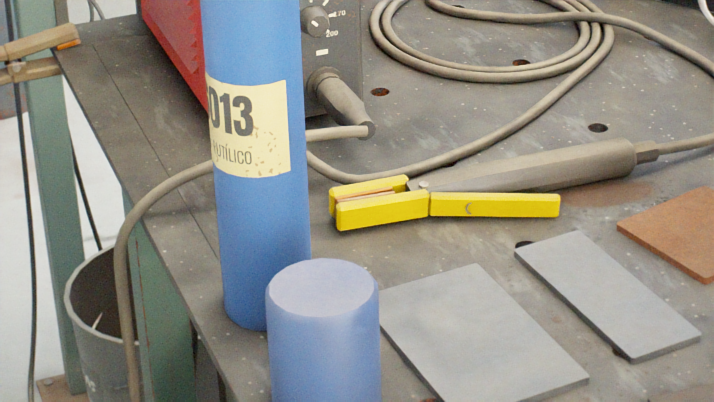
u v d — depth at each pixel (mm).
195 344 1887
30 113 2161
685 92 1419
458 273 1137
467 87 1437
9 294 2629
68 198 2219
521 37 1539
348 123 1287
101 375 2056
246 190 1033
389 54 1500
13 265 2713
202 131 1366
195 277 1149
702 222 1196
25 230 2823
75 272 2149
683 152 1313
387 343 1068
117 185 2972
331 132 1259
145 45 1539
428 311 1093
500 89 1432
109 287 2221
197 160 1317
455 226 1210
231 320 1097
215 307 1113
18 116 2265
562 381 1015
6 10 2205
